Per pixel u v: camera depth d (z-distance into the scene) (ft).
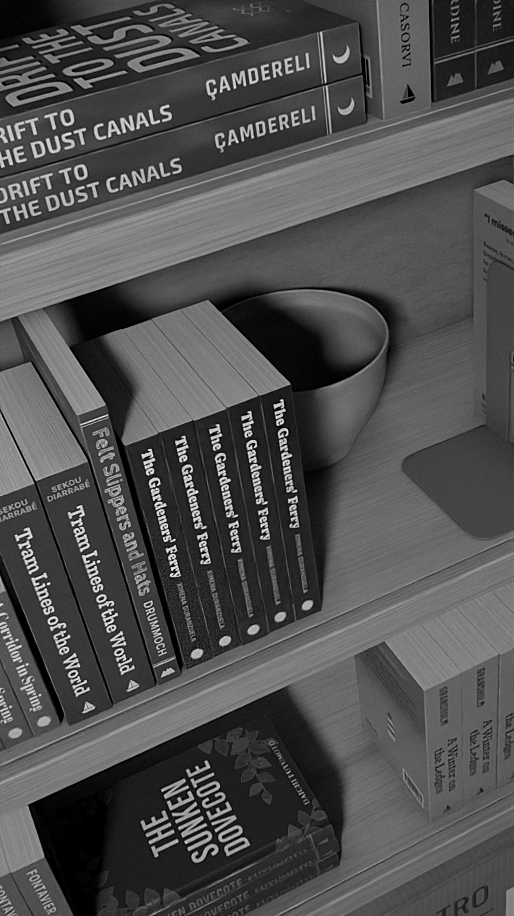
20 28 2.270
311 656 2.306
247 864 2.824
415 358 3.158
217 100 1.604
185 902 2.772
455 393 2.981
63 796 3.359
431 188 2.974
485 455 2.720
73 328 2.718
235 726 3.493
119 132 1.564
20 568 1.906
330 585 2.421
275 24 1.687
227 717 3.528
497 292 2.522
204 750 3.147
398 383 3.061
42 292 1.560
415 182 1.746
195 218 1.604
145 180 1.618
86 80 1.574
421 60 1.703
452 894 3.332
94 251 1.561
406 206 2.970
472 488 2.620
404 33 1.664
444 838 3.060
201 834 2.917
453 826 3.087
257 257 2.845
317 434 2.583
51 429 1.951
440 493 2.621
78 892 3.078
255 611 2.258
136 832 2.950
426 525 2.544
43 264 1.537
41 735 2.178
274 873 2.888
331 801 3.211
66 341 2.729
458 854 3.120
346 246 2.954
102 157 1.569
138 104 1.554
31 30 2.282
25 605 1.958
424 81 1.727
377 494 2.664
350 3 1.692
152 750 3.459
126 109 1.550
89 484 1.879
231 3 1.840
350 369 2.906
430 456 2.748
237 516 2.083
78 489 1.875
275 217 1.665
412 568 2.430
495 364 2.658
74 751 2.137
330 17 1.676
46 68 1.659
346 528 2.574
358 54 1.666
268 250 2.849
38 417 1.990
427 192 2.976
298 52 1.620
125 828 2.965
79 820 3.007
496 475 2.648
